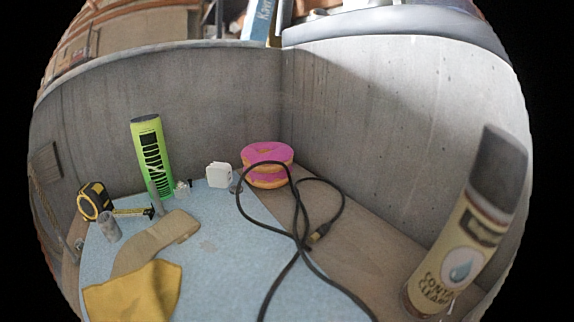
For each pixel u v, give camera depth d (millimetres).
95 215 224
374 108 264
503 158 58
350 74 285
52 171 203
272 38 865
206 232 254
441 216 195
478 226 77
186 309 146
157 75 313
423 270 130
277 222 280
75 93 213
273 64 437
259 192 360
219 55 364
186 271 190
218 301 161
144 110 326
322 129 380
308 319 146
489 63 89
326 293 173
